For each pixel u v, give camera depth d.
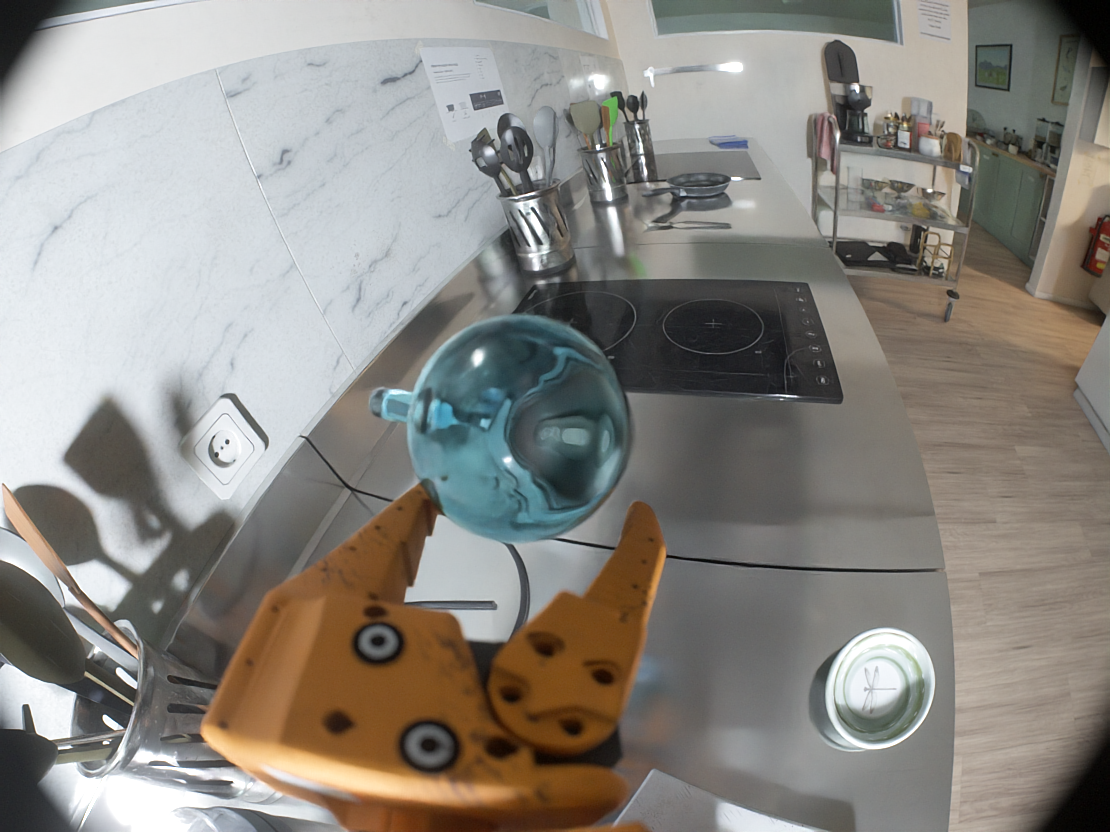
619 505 0.396
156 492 0.266
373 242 0.529
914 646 0.195
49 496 0.156
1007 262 1.907
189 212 0.272
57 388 0.167
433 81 0.571
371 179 0.502
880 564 0.271
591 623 0.063
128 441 0.239
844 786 0.154
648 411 0.481
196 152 0.257
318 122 0.393
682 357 0.533
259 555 0.362
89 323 0.193
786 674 0.237
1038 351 1.240
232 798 0.163
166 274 0.263
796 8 3.402
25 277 0.125
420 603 0.349
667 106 1.951
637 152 1.734
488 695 0.054
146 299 0.247
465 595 0.356
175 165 0.240
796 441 0.395
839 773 0.163
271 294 0.389
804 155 1.852
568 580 0.348
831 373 0.445
